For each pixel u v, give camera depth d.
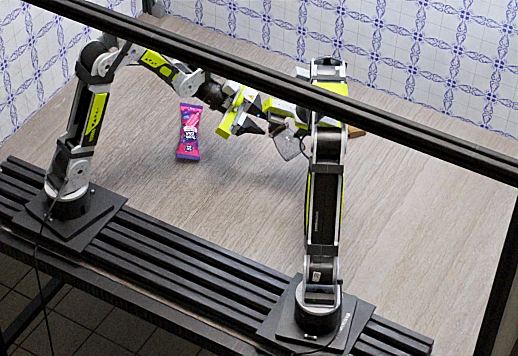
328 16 2.703
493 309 1.780
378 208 2.484
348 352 2.141
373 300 2.294
